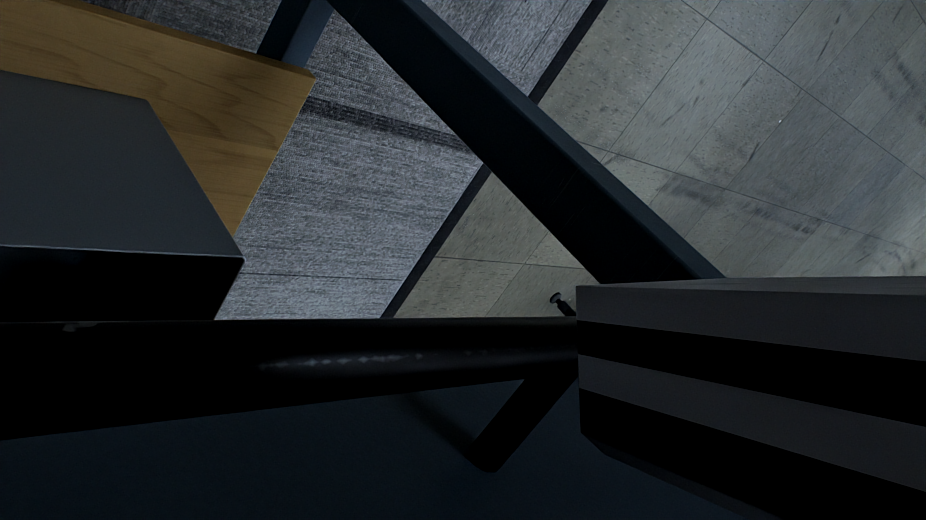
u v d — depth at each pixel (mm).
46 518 99
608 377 61
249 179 734
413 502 138
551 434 183
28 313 691
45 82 550
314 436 138
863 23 1773
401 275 1393
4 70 536
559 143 478
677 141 1648
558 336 132
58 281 685
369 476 137
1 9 508
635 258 432
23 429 68
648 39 1329
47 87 546
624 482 184
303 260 1206
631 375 57
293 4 674
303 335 91
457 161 1257
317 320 96
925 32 2025
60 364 69
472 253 1482
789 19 1563
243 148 704
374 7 590
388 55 576
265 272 1174
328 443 138
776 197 2237
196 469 118
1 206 423
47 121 512
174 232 490
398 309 1467
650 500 184
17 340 67
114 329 75
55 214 442
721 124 1712
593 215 452
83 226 447
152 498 110
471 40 1085
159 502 110
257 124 695
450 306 1575
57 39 542
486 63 555
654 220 454
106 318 649
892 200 3014
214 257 538
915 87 2272
